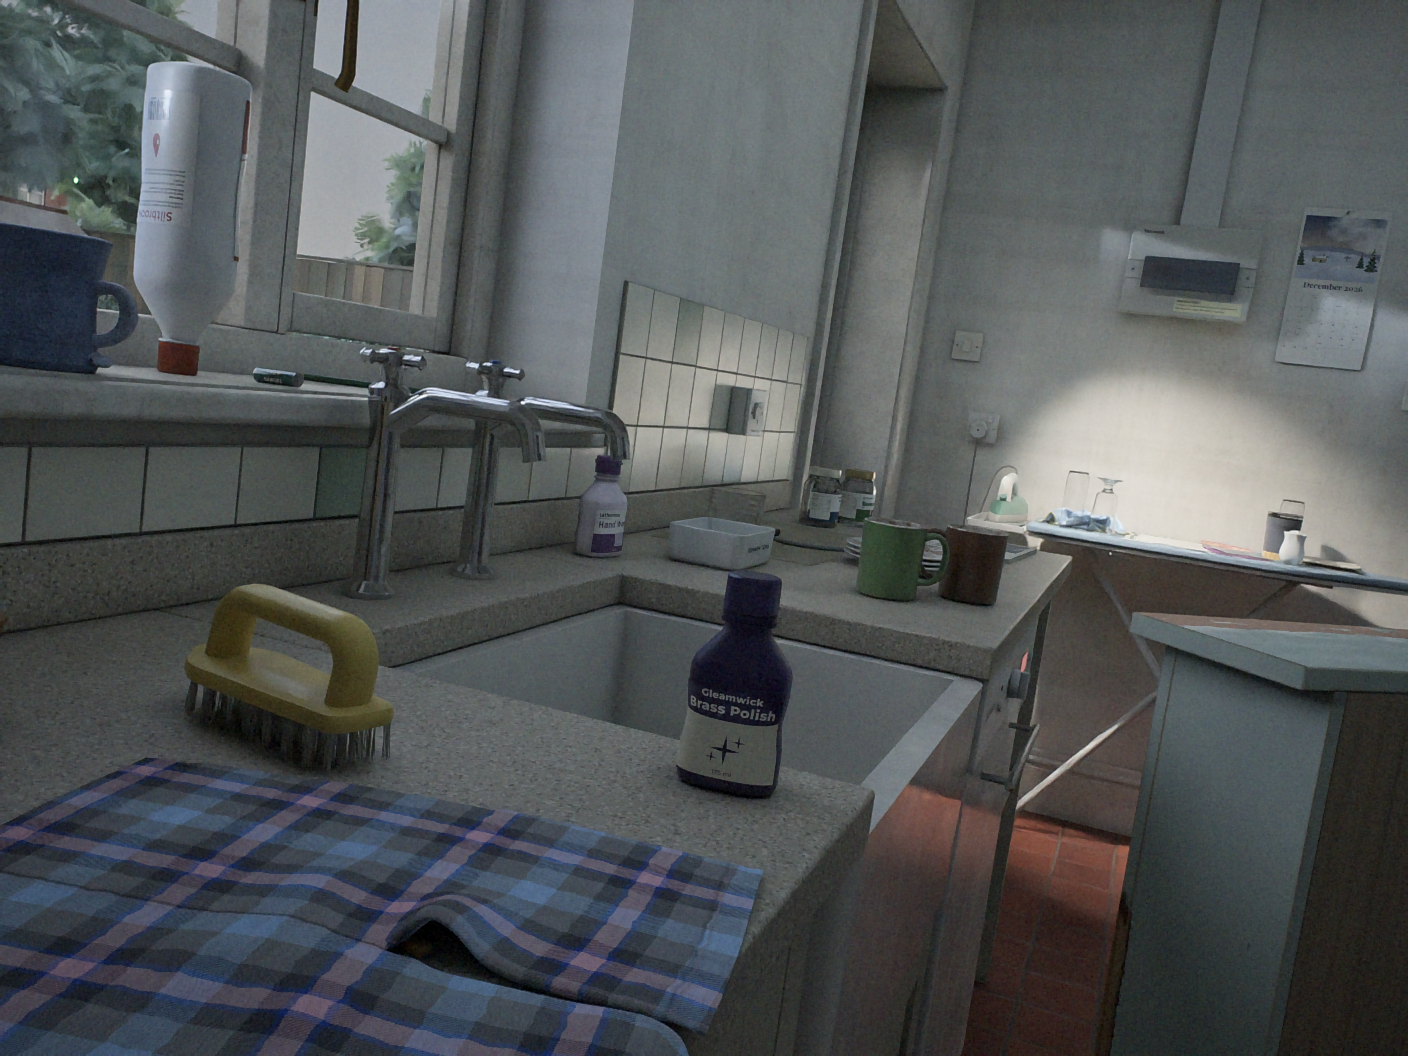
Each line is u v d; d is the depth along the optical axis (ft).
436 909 1.557
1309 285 10.773
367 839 1.861
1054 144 11.489
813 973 2.550
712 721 2.322
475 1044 1.353
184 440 3.221
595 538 5.000
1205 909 4.391
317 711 2.132
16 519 2.766
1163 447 11.298
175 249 3.370
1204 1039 4.357
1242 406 11.038
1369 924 4.234
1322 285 10.737
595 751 2.482
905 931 3.462
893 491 11.997
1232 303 10.755
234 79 3.379
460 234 5.300
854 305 11.443
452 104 5.149
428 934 1.619
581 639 4.352
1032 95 11.536
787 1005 2.419
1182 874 4.497
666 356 6.064
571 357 5.375
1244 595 11.125
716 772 2.322
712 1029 1.623
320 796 2.004
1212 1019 4.331
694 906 1.781
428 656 3.534
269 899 1.608
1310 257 10.759
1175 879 4.526
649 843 1.995
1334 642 4.537
